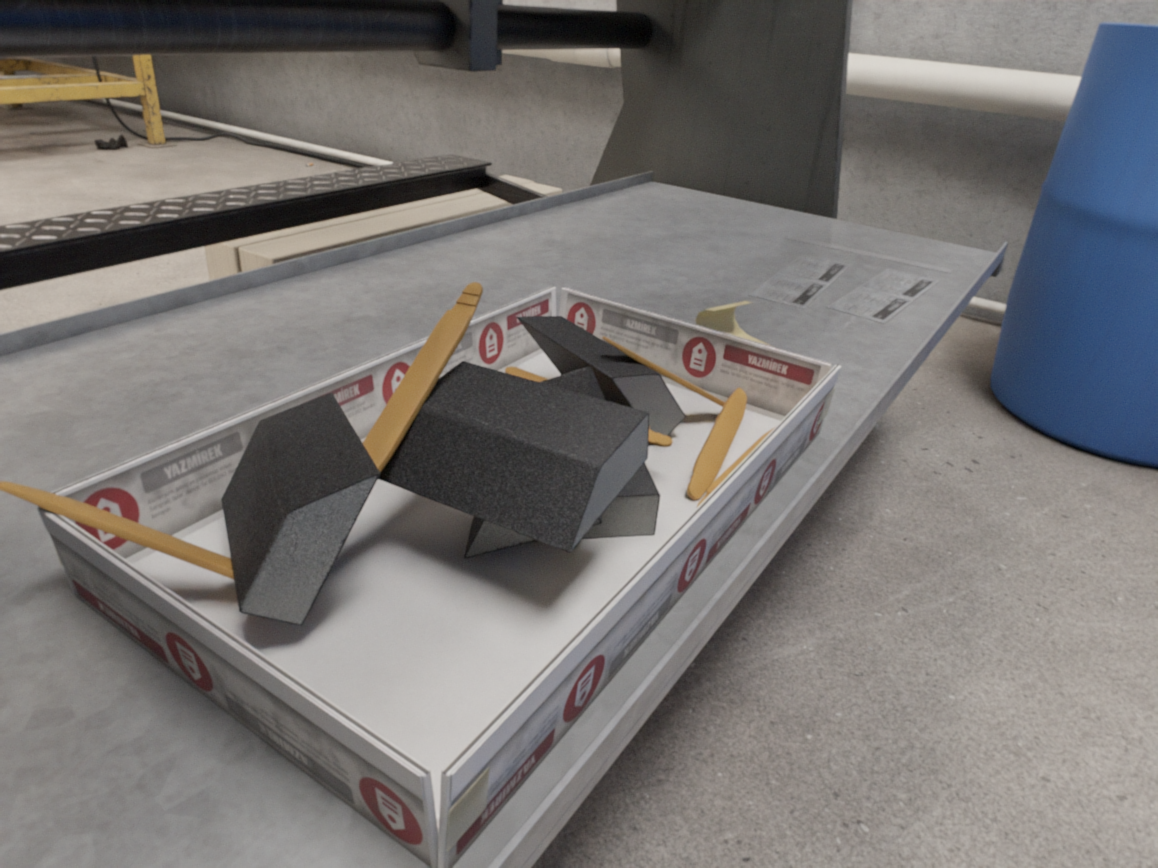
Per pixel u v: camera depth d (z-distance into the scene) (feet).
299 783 0.859
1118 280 3.417
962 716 2.289
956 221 5.335
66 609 1.062
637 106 3.887
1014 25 4.748
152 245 3.178
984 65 4.911
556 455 1.037
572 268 2.550
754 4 3.402
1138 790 2.100
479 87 7.127
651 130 3.893
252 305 2.076
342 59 7.939
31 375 1.645
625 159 4.033
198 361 1.759
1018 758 2.169
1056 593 2.825
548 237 2.854
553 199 3.239
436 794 0.853
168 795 0.835
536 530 1.021
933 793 2.052
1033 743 2.219
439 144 7.640
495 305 2.203
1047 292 3.731
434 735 0.920
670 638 1.098
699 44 3.601
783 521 1.292
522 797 0.864
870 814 1.985
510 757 0.809
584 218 3.135
